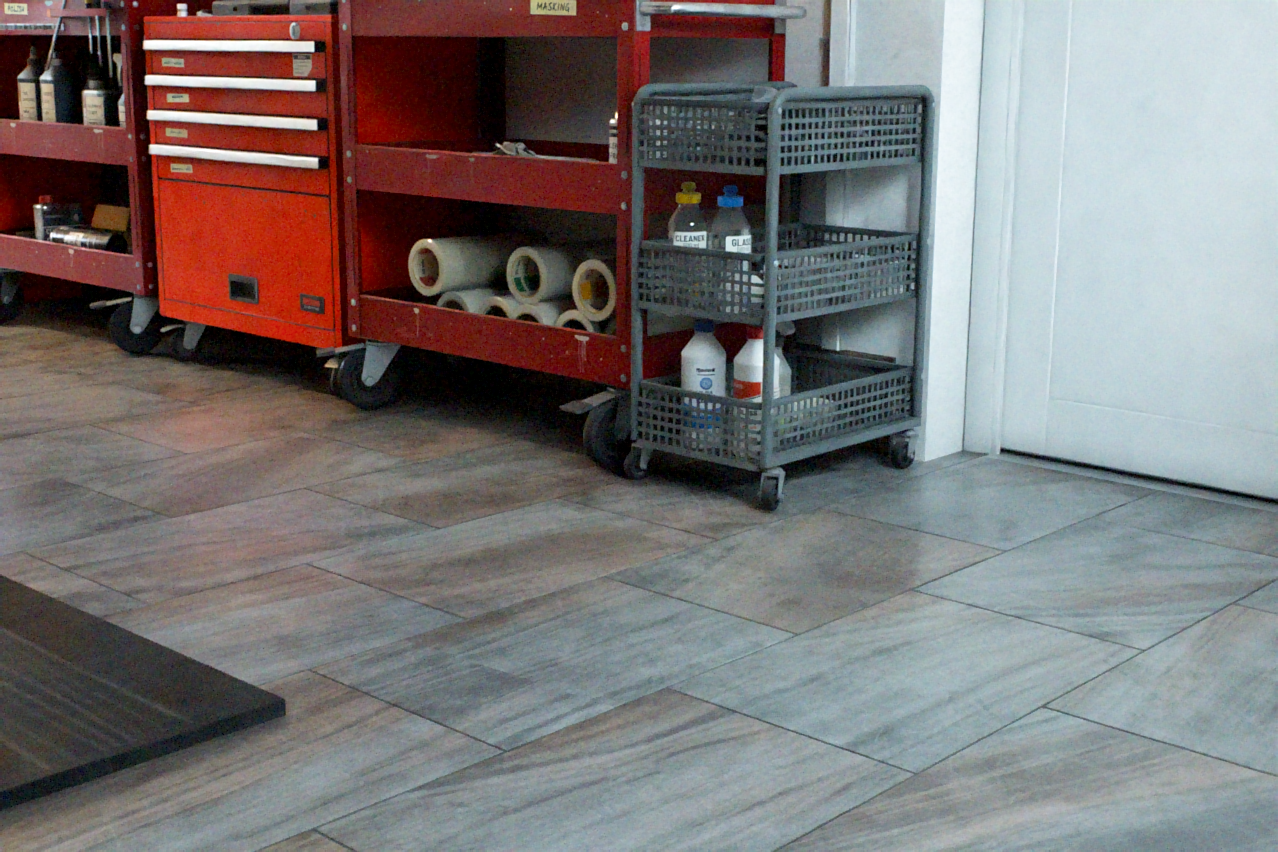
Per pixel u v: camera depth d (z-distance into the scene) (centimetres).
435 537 255.0
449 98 357.8
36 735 176.4
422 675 199.5
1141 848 157.7
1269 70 264.5
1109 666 204.0
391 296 346.8
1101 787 170.7
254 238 361.9
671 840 158.6
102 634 206.5
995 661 205.4
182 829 160.1
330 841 157.9
